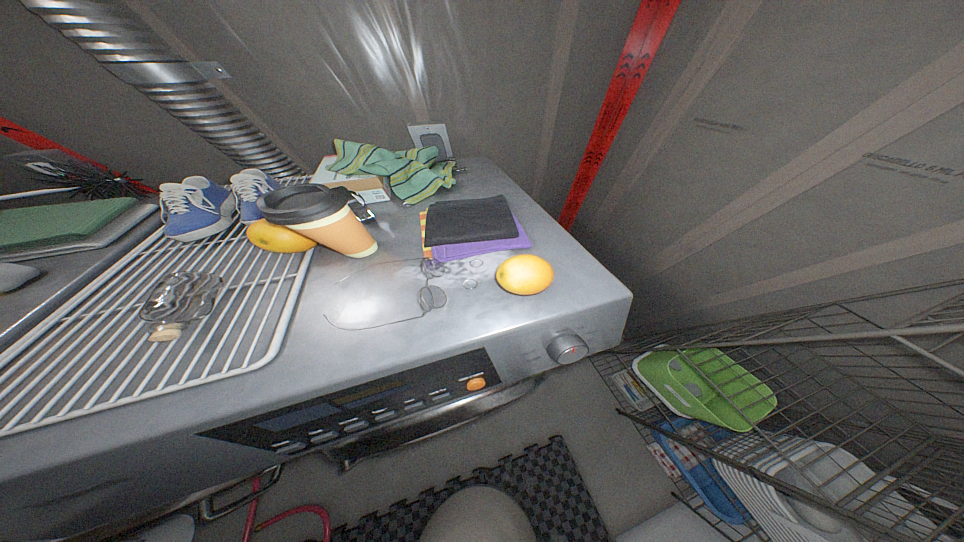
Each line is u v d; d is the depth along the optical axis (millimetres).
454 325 216
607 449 784
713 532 570
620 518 668
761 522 432
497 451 782
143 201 403
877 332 205
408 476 737
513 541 514
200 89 345
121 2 276
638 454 773
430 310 219
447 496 689
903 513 385
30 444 151
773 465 418
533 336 231
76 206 336
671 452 639
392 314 225
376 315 224
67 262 285
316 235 221
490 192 421
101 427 158
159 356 195
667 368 531
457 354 208
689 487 658
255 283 245
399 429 280
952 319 186
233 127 391
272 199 205
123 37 280
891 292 332
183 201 298
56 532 184
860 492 301
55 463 145
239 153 422
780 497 437
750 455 462
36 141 384
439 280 257
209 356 195
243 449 195
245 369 181
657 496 700
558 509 668
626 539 625
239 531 654
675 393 537
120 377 183
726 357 551
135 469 169
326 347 200
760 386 511
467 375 236
